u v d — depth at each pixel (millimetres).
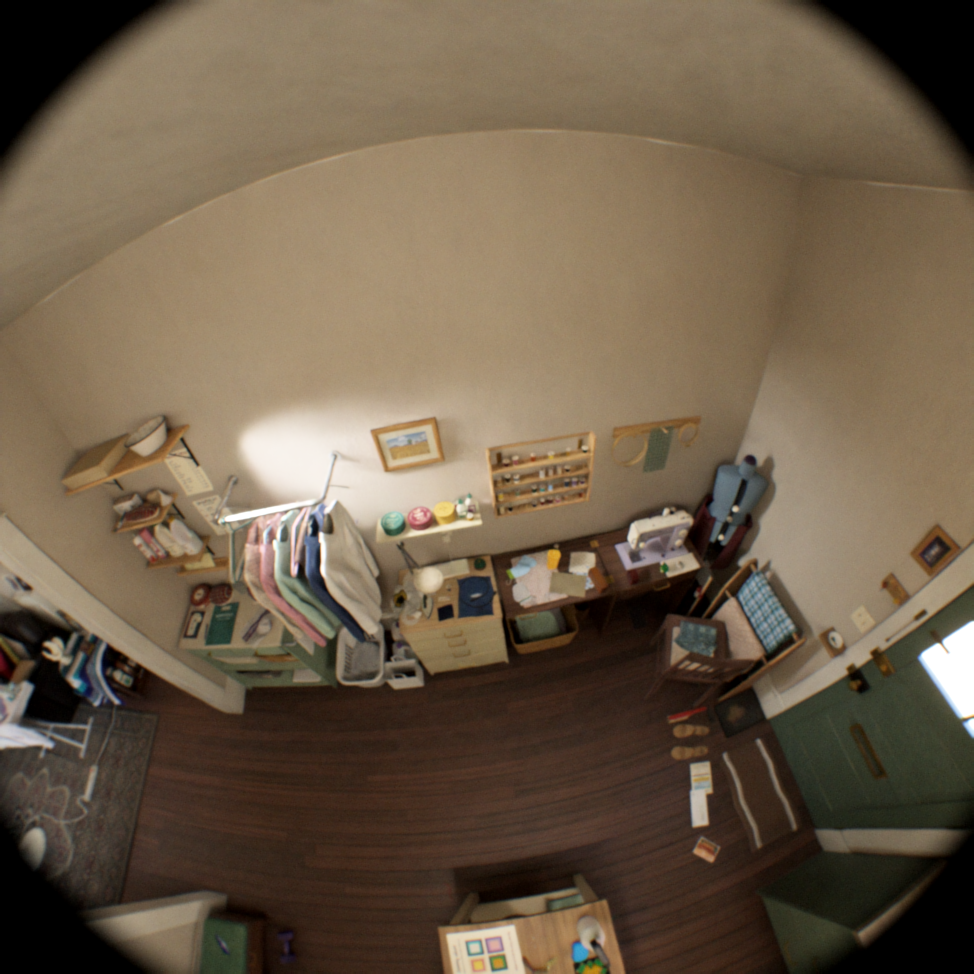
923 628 803
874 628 1069
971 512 630
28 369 892
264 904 1171
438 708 2265
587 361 1522
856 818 927
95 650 1774
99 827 1272
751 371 1653
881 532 1046
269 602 1481
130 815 1407
